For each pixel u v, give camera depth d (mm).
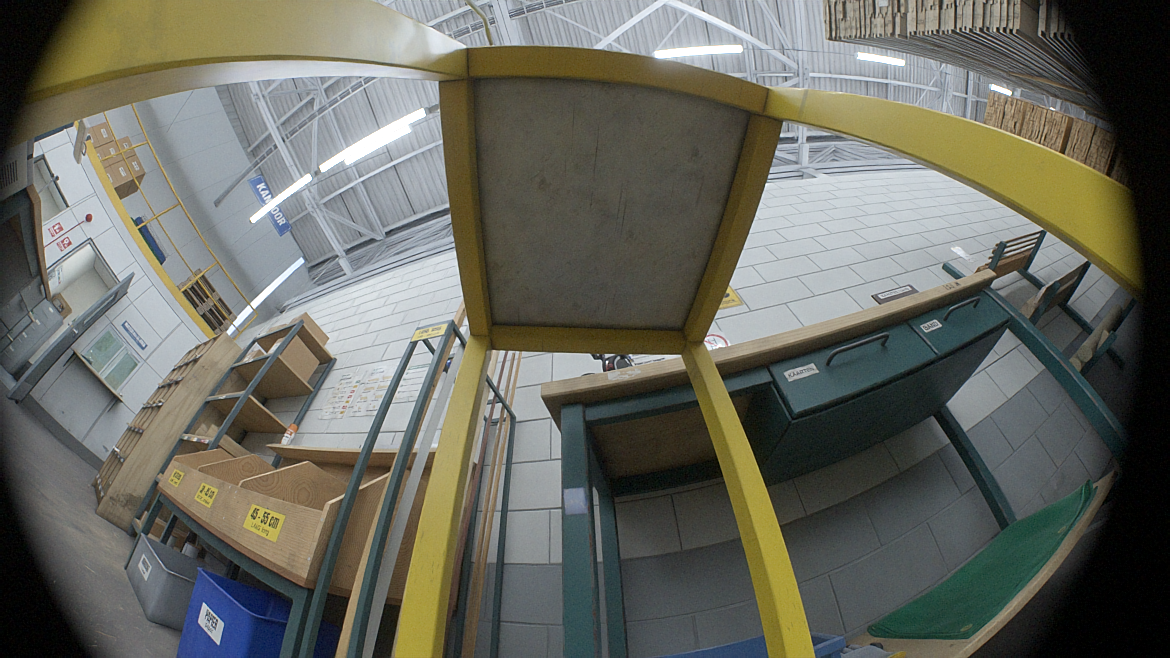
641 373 585
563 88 280
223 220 4855
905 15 487
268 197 3739
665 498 892
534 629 649
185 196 3731
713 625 545
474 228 353
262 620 293
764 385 535
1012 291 736
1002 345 626
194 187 3944
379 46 104
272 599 500
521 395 1412
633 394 606
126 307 1695
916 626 202
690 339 477
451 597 609
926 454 596
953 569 301
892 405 482
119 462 672
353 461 1212
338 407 1659
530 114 298
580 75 247
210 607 264
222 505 487
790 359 540
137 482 690
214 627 229
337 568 423
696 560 708
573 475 493
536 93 283
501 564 811
